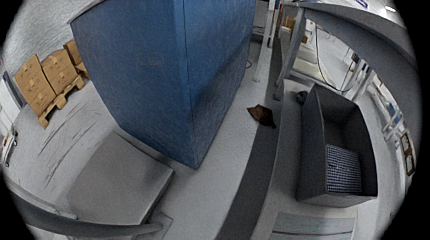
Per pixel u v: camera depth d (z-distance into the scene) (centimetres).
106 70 34.4
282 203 38.8
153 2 15.0
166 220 50.3
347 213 26.7
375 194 15.4
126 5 16.4
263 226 33.7
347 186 28.5
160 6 15.2
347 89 82.8
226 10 31.1
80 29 25.8
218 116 65.8
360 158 35.3
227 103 77.9
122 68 29.7
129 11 17.2
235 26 43.8
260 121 93.2
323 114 64.6
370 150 29.8
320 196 26.6
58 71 86.1
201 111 40.1
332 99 56.5
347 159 36.2
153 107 35.7
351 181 29.2
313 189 30.2
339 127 61.0
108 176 54.9
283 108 71.9
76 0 138.9
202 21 22.8
